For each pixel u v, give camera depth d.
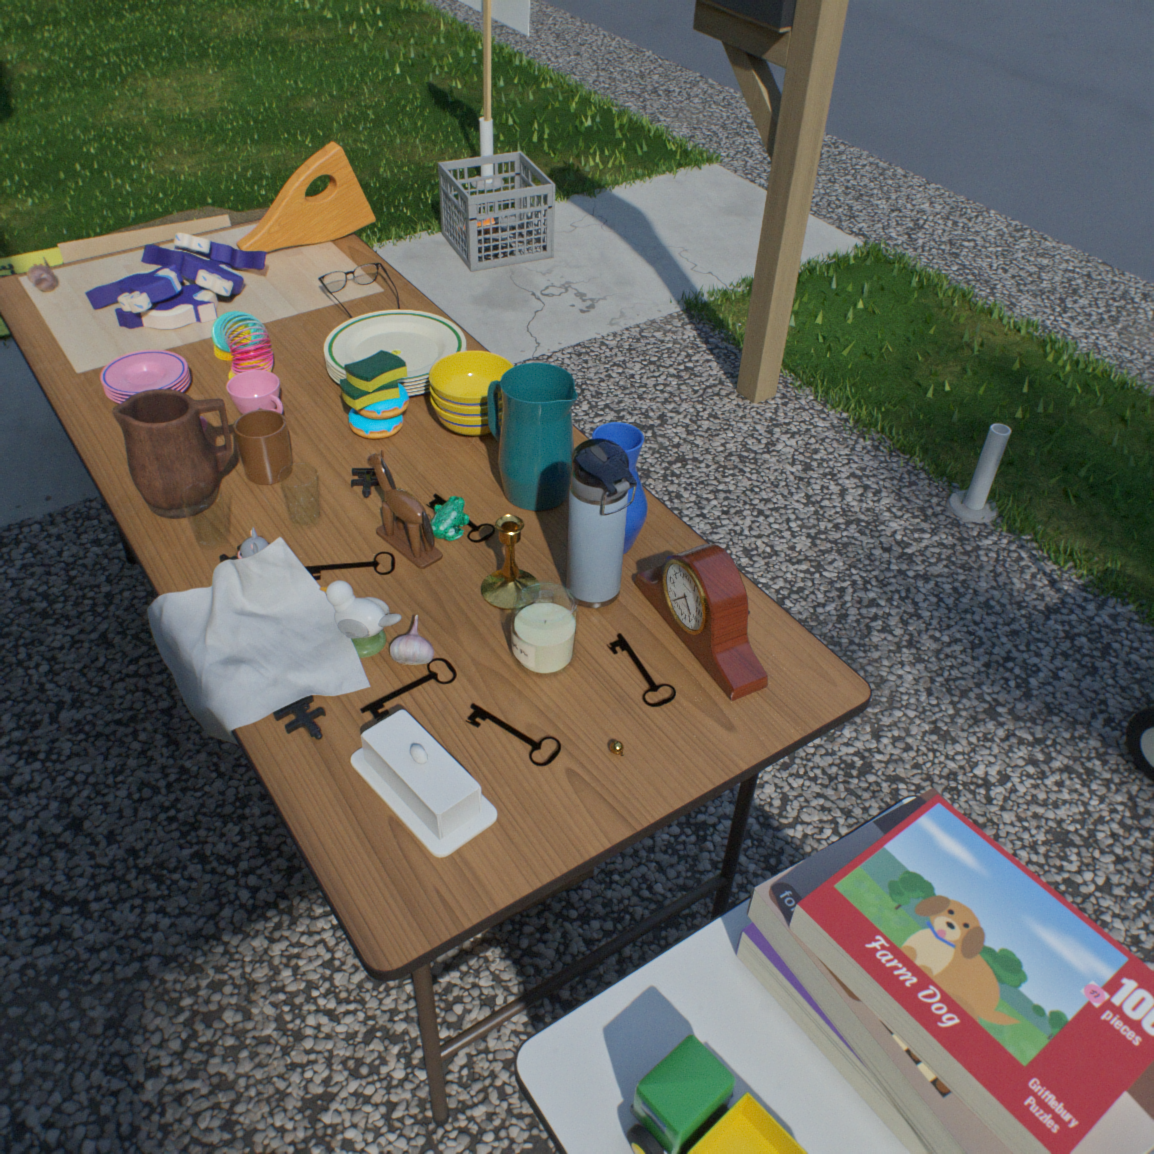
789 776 2.281
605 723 1.416
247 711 1.410
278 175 4.508
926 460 3.107
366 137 4.848
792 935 1.085
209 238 2.416
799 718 1.433
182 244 2.172
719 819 2.195
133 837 2.121
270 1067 1.799
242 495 1.745
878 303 3.843
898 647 2.575
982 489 2.914
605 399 3.329
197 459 1.649
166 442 1.600
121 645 2.501
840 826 2.192
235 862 2.087
